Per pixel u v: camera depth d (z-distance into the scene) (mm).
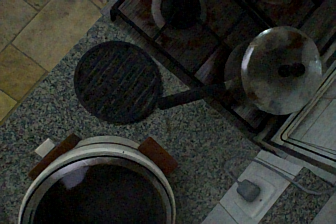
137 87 504
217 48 590
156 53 561
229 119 614
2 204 488
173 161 428
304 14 629
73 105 498
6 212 491
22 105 479
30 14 1266
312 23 637
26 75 1289
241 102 539
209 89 443
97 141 424
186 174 563
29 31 1273
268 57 451
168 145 548
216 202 585
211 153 571
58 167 352
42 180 349
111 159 363
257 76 455
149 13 549
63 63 487
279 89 459
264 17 573
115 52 489
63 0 1292
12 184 488
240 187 506
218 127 568
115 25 501
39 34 1284
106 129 516
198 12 547
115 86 495
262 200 471
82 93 484
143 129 533
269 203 464
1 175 483
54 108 491
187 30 567
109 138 451
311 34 639
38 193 345
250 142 589
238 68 478
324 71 575
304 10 628
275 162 527
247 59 455
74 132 504
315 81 483
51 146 433
